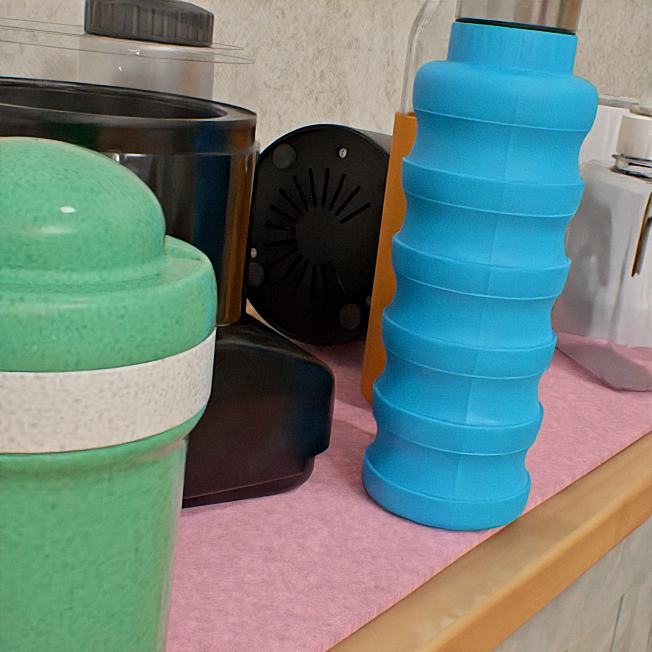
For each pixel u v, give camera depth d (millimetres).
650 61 1425
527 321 385
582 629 486
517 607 385
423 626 342
